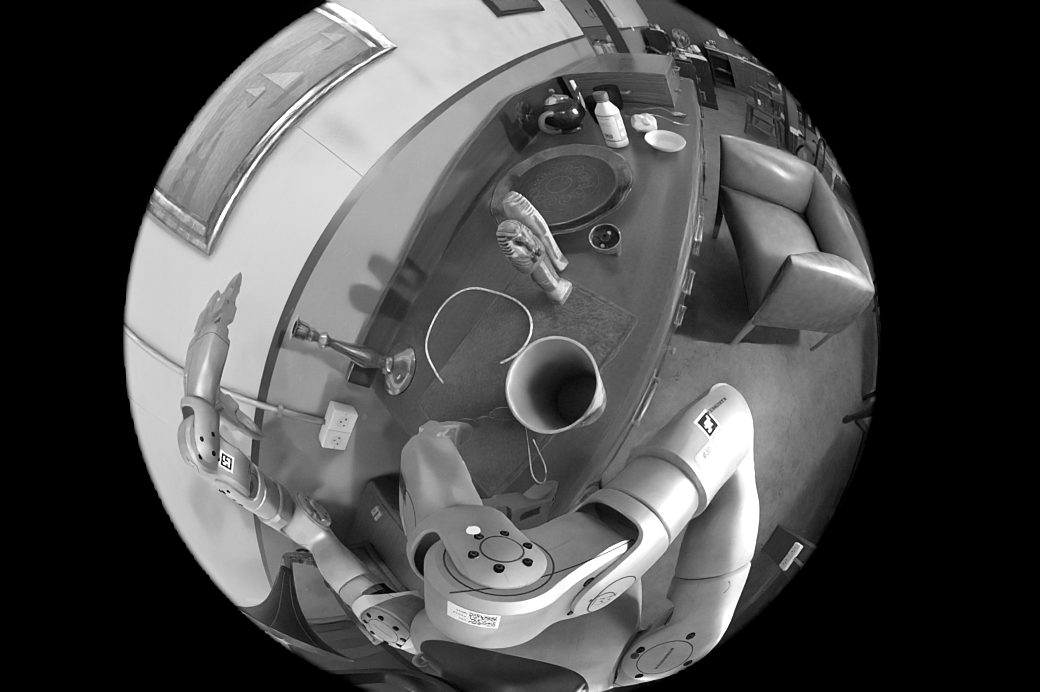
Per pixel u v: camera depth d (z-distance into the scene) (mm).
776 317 498
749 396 743
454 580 55
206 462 72
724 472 90
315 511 201
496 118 476
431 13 173
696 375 936
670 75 307
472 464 350
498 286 443
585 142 479
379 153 378
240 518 268
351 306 481
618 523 107
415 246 497
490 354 400
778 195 421
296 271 360
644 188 361
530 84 518
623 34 608
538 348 233
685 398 933
